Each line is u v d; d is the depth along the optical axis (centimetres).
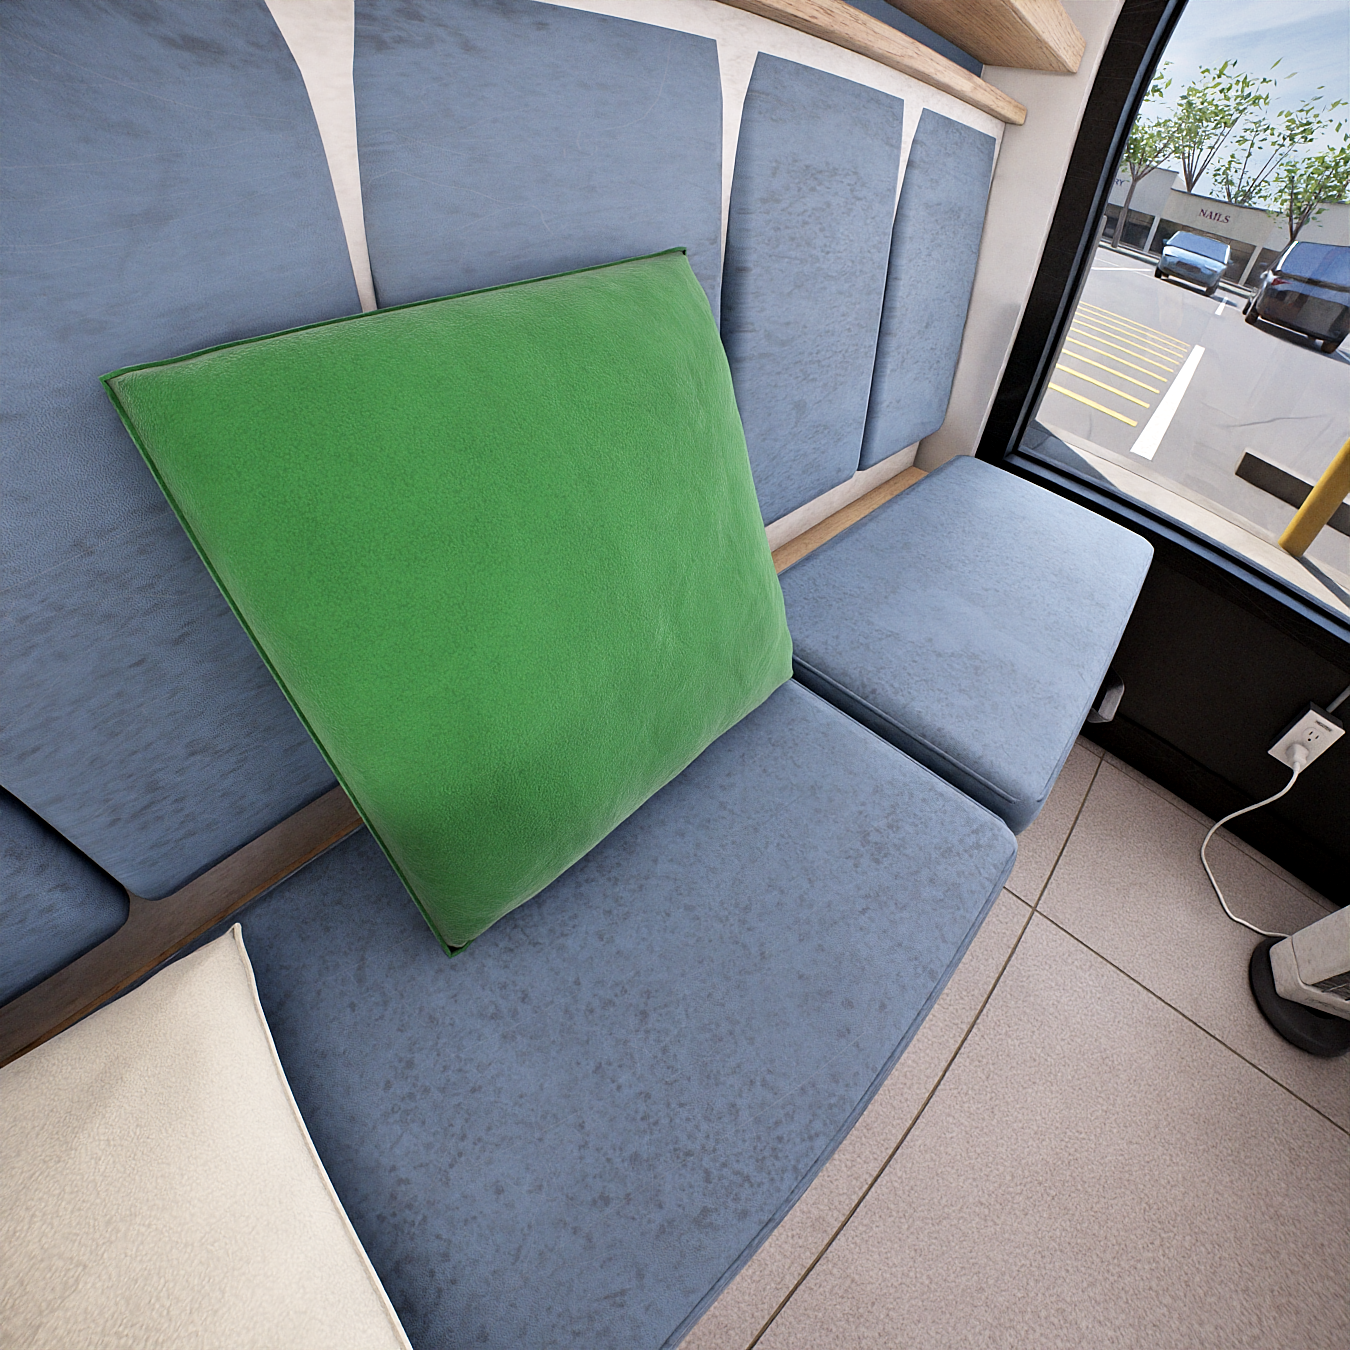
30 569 20.4
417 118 23.6
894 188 54.4
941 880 40.4
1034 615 63.2
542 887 35.0
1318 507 169.7
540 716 29.8
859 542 70.8
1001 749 49.3
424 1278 22.3
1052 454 216.1
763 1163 27.7
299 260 23.6
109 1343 15.0
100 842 27.5
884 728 52.3
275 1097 23.3
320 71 19.8
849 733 49.6
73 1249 16.0
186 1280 16.1
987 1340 47.4
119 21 15.7
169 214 18.6
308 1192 20.4
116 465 21.7
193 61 17.0
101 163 16.6
